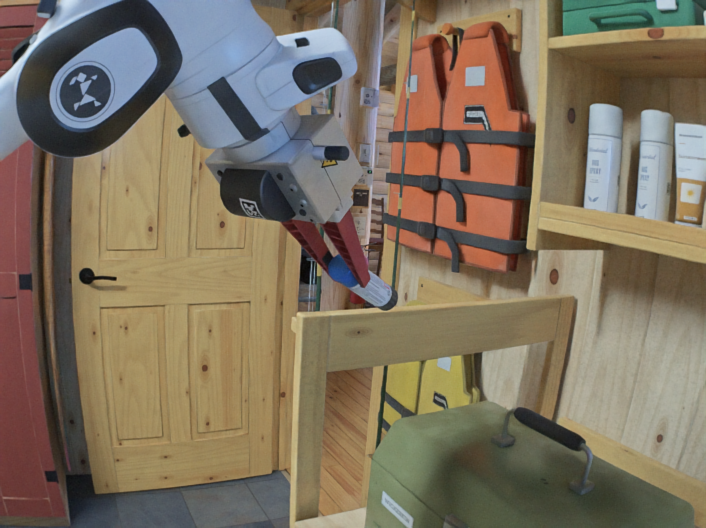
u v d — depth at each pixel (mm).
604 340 892
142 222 1936
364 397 3434
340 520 730
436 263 1331
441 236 1134
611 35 628
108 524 1807
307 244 497
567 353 970
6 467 1535
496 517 491
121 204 1882
